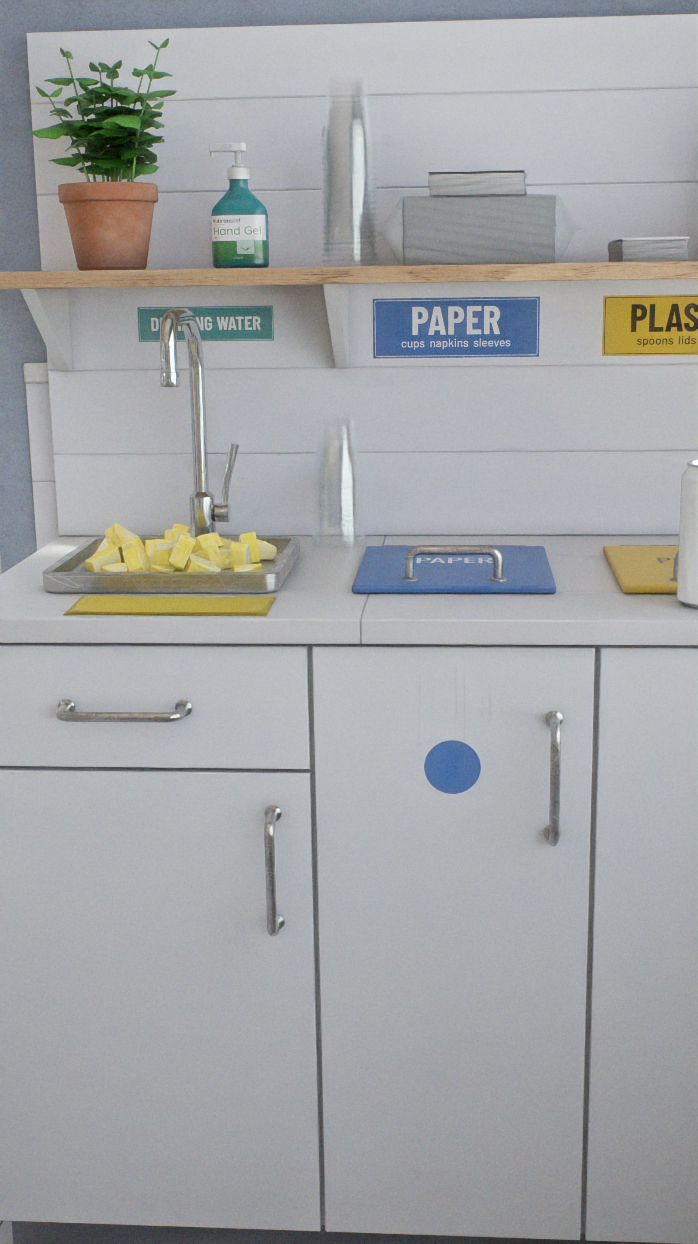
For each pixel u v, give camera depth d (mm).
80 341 2129
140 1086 1818
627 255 1869
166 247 2088
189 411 2142
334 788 1705
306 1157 1825
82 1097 1828
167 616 1671
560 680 1653
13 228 2135
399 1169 1819
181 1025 1793
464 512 2148
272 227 2070
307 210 2061
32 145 2105
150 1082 1815
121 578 1787
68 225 1929
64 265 2105
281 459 2149
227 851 1734
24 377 2173
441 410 2114
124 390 2141
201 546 1935
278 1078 1801
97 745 1714
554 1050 1764
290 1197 1840
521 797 1690
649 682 1646
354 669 1668
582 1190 1830
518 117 2011
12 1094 1834
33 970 1790
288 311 2097
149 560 1867
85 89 1942
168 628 1663
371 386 2114
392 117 2023
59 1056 1816
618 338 2071
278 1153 1826
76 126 1963
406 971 1754
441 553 1781
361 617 1657
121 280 1879
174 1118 1825
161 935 1766
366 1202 1834
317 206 2059
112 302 2112
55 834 1745
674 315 2058
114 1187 1855
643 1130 1781
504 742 1676
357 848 1720
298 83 2022
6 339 2174
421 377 2105
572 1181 1805
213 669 1681
